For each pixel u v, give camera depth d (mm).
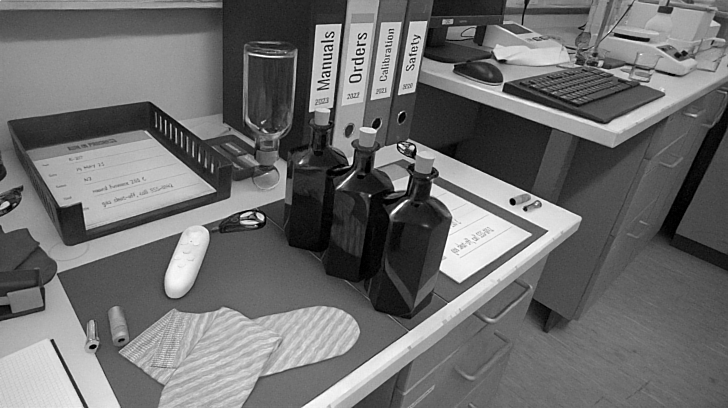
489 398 1011
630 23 1729
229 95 984
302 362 457
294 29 770
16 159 790
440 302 561
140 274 554
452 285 592
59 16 796
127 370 431
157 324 483
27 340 453
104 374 427
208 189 742
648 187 1363
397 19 867
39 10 773
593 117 782
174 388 415
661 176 1458
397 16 864
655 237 2202
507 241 694
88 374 425
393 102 961
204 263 585
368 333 504
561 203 1408
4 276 470
